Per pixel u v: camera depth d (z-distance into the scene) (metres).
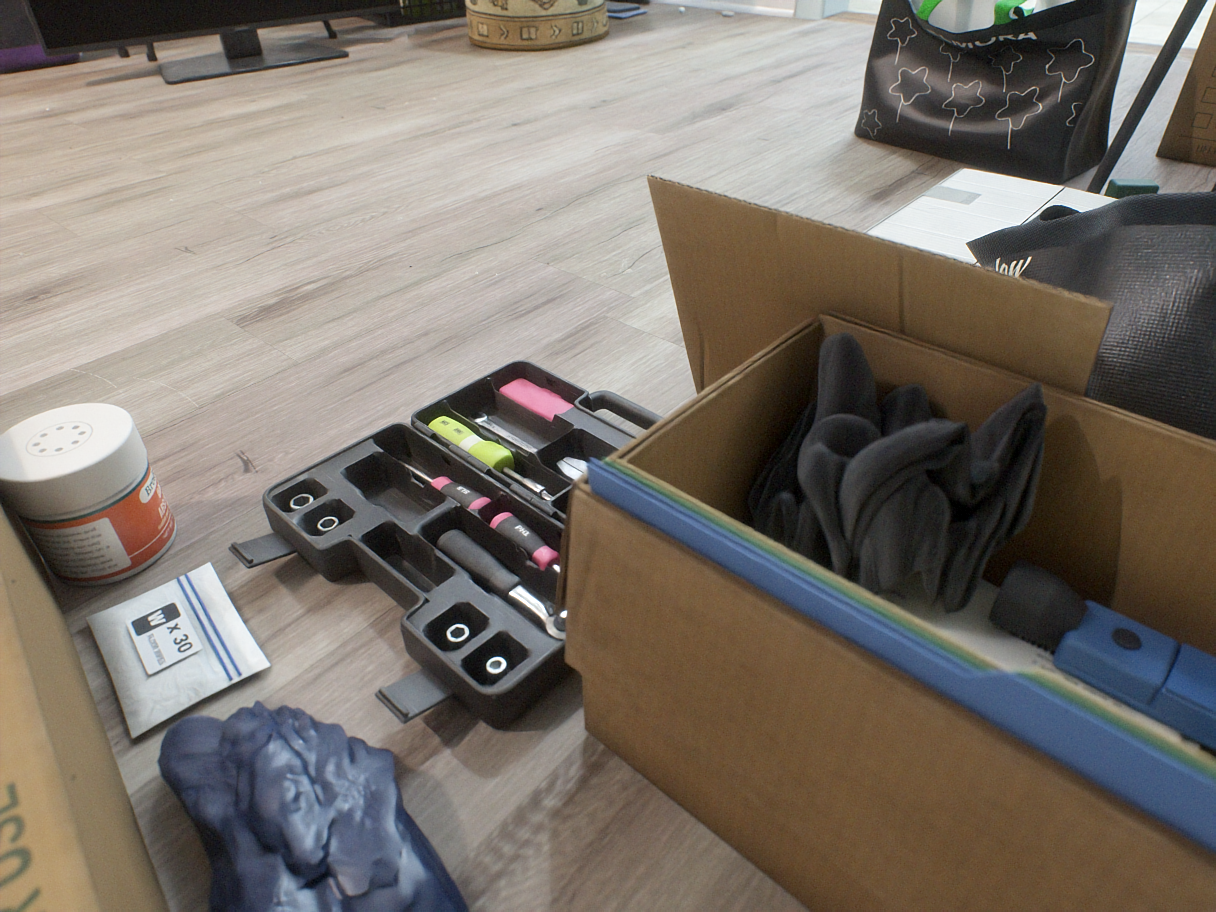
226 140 1.562
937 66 1.384
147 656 0.557
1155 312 0.608
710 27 2.399
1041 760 0.276
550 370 0.879
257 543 0.630
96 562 0.617
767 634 0.339
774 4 2.531
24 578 0.505
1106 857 0.270
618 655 0.416
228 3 1.996
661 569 0.369
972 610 0.489
